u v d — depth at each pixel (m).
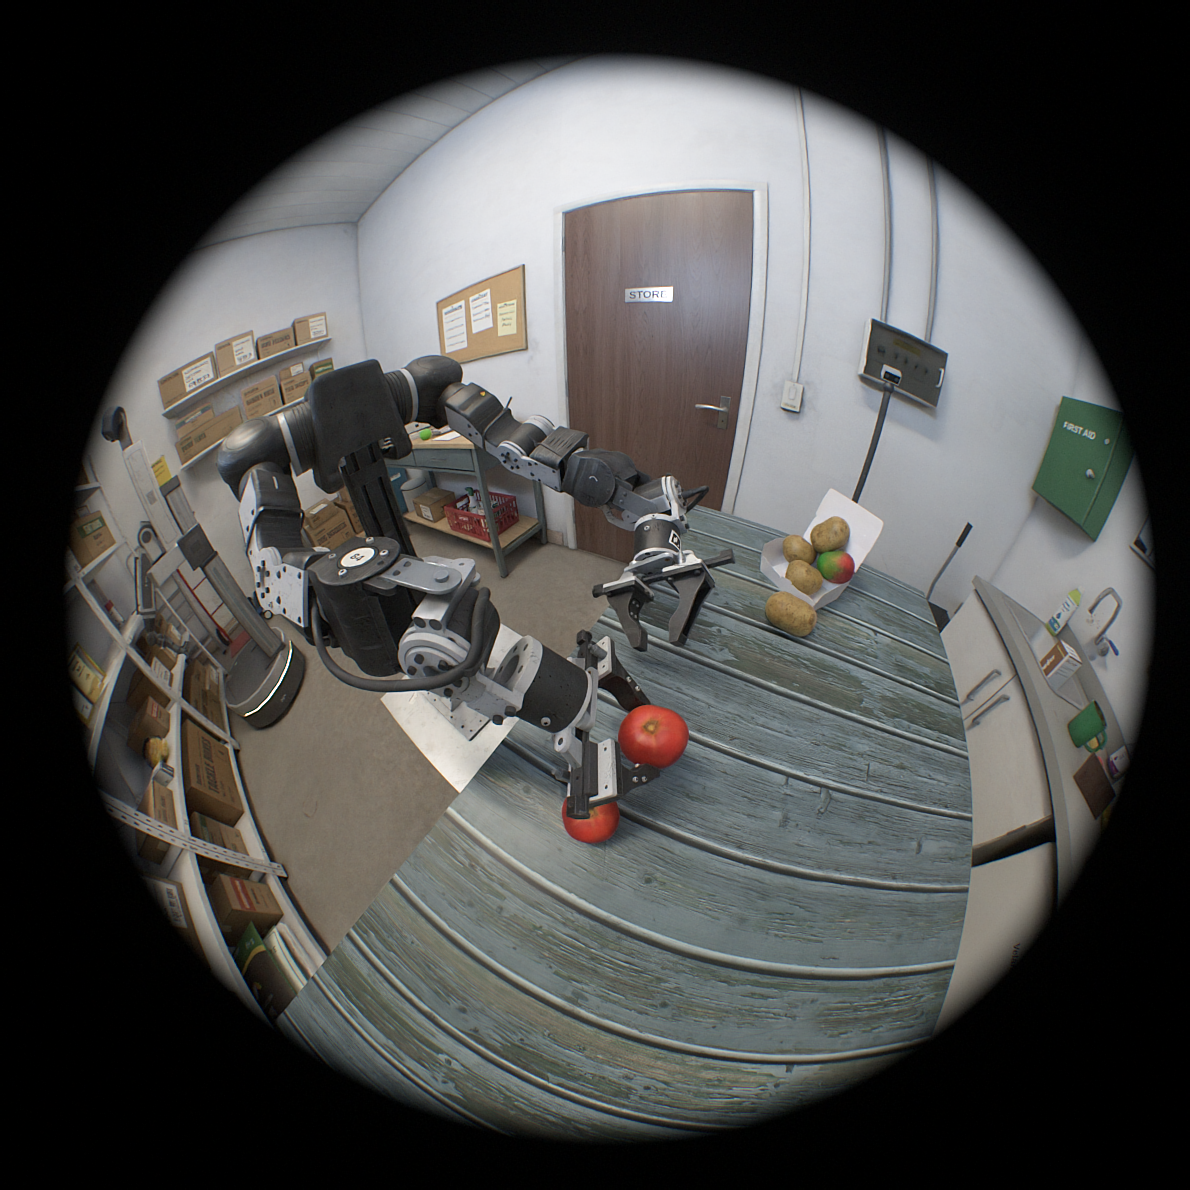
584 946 0.174
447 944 0.152
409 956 0.125
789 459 1.083
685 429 1.238
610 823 0.250
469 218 0.695
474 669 0.151
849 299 0.512
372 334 1.532
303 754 0.861
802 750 0.336
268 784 0.674
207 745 0.469
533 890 0.222
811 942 0.140
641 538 0.340
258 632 0.871
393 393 0.297
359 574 0.148
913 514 0.871
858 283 0.443
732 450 1.210
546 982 0.135
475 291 1.068
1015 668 0.273
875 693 0.385
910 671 0.406
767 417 1.021
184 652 0.448
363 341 1.608
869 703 0.373
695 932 0.182
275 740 0.856
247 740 0.783
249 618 0.812
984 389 0.356
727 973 0.135
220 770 0.469
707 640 0.488
